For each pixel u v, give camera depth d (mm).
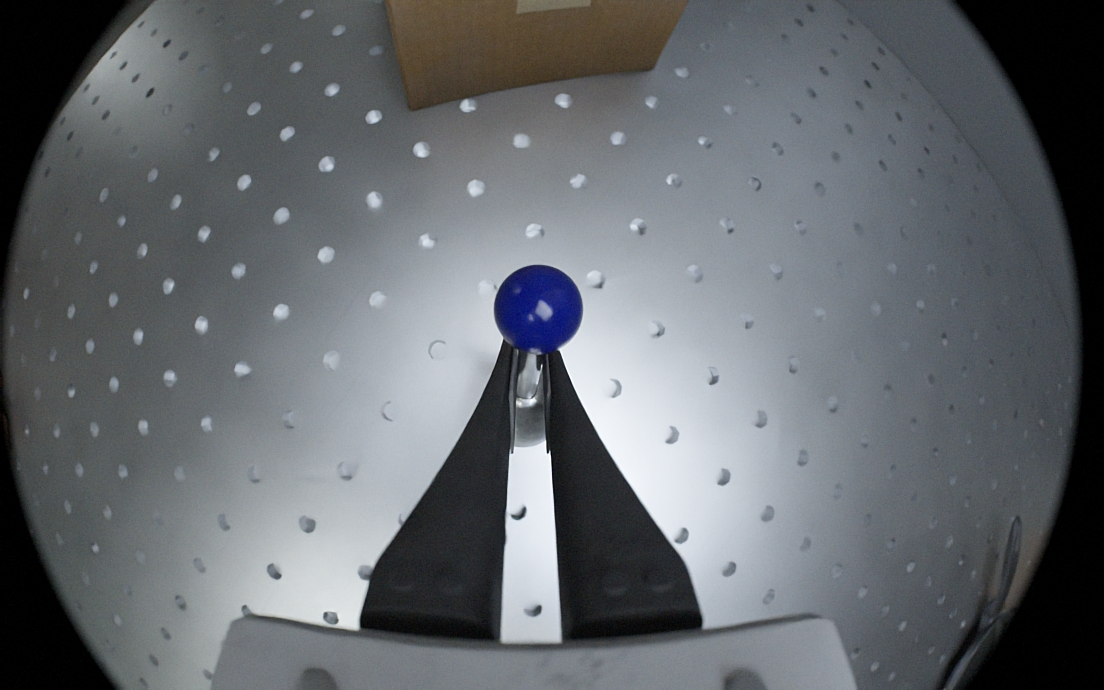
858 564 330
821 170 363
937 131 399
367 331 311
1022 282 398
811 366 341
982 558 350
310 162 318
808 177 360
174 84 311
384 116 327
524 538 308
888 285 359
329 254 325
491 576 79
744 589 318
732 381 333
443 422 310
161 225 300
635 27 288
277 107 319
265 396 299
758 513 325
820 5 398
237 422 294
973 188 398
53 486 260
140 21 312
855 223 363
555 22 268
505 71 312
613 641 60
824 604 324
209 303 300
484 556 81
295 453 297
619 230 335
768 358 337
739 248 344
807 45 383
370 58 331
